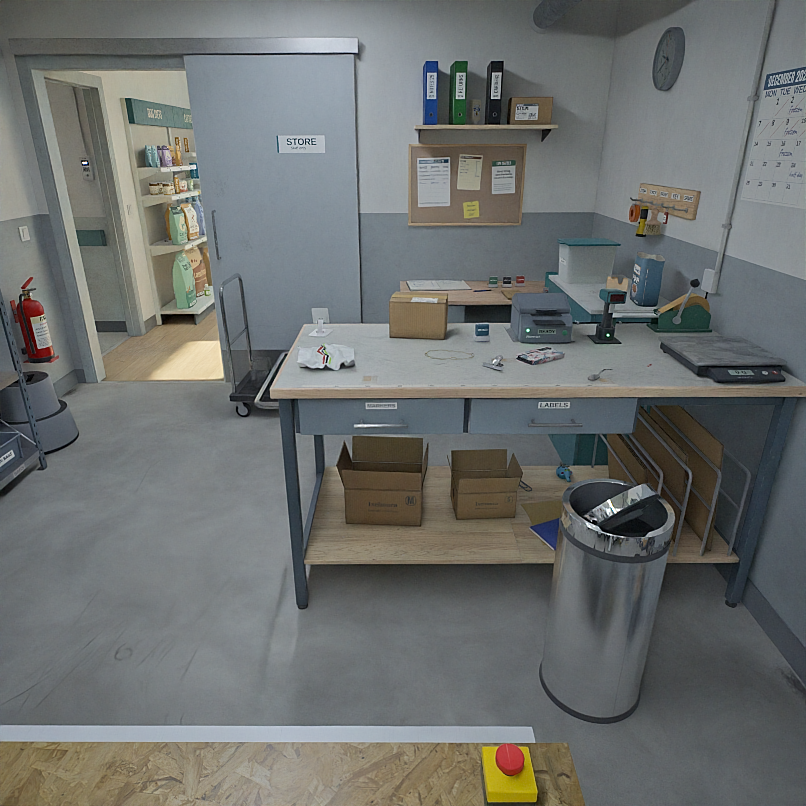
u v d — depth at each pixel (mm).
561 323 2200
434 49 3564
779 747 1706
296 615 2195
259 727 964
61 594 2302
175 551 2546
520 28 3523
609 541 1545
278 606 2238
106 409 3940
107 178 4960
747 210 2215
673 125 2804
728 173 2341
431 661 1996
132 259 5292
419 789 867
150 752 921
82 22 3505
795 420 1952
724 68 2366
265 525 2720
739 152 2225
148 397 4129
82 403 4035
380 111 3693
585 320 2766
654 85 2914
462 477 2506
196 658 2011
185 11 3485
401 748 926
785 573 2005
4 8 3476
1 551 2550
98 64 3583
